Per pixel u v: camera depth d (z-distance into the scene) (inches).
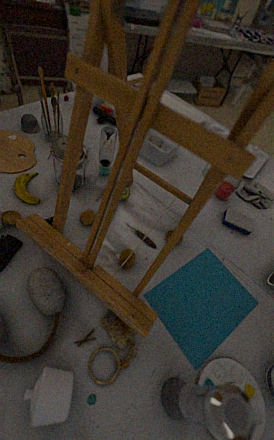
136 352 21.74
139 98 13.10
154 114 13.40
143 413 19.63
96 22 13.76
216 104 117.26
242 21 107.19
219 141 12.31
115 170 16.13
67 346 21.44
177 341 23.38
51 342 21.40
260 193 38.74
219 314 25.83
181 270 28.18
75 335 22.09
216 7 100.08
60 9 74.22
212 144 12.56
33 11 73.13
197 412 14.71
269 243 33.40
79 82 15.39
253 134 11.84
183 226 16.36
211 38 88.09
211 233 32.51
